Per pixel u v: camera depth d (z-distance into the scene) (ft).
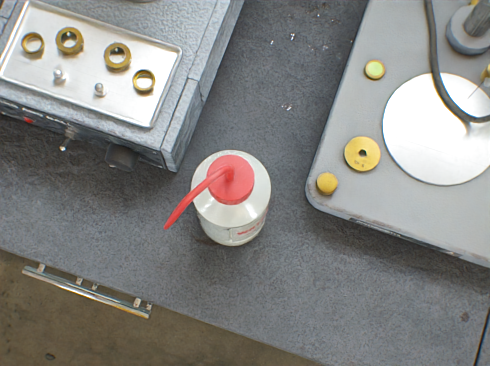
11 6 2.391
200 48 2.351
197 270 2.491
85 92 2.313
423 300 2.461
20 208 2.545
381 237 2.511
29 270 2.913
